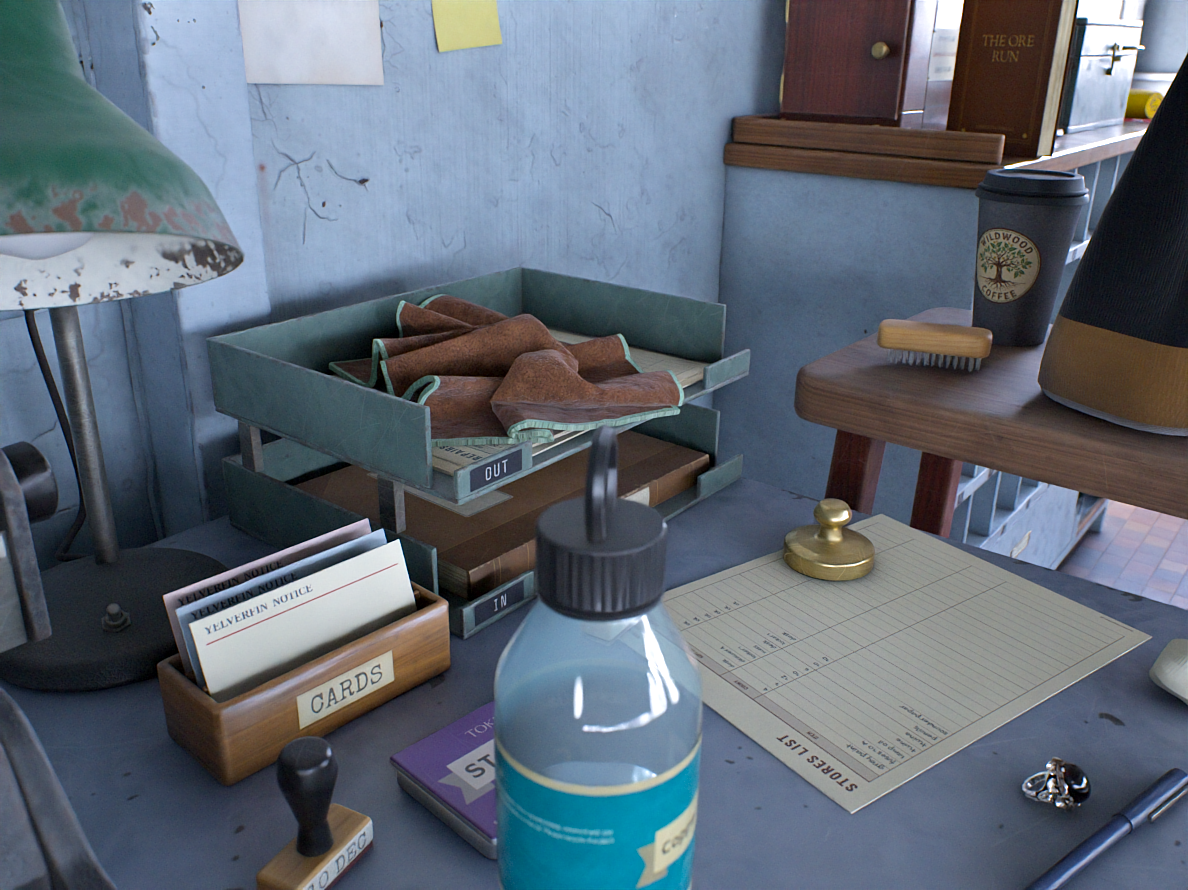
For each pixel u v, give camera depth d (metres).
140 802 0.499
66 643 0.586
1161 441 0.746
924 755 0.537
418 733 0.551
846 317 1.419
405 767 0.500
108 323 0.817
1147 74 3.095
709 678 0.599
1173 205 0.712
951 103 1.392
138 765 0.524
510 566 0.692
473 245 1.113
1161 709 0.579
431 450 0.608
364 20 0.935
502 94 1.093
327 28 0.907
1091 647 0.635
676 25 1.301
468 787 0.487
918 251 1.330
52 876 0.328
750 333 1.523
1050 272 0.943
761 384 1.536
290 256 0.935
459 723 0.532
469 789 0.486
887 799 0.507
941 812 0.499
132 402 0.849
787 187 1.420
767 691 0.588
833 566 0.704
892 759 0.534
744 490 0.852
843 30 1.369
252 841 0.476
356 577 0.569
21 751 0.328
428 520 0.732
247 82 0.856
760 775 0.523
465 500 0.604
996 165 1.234
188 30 0.729
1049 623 0.661
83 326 0.802
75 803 0.497
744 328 1.527
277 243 0.921
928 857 0.472
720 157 1.454
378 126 0.977
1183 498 0.718
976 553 0.752
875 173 1.324
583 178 1.231
